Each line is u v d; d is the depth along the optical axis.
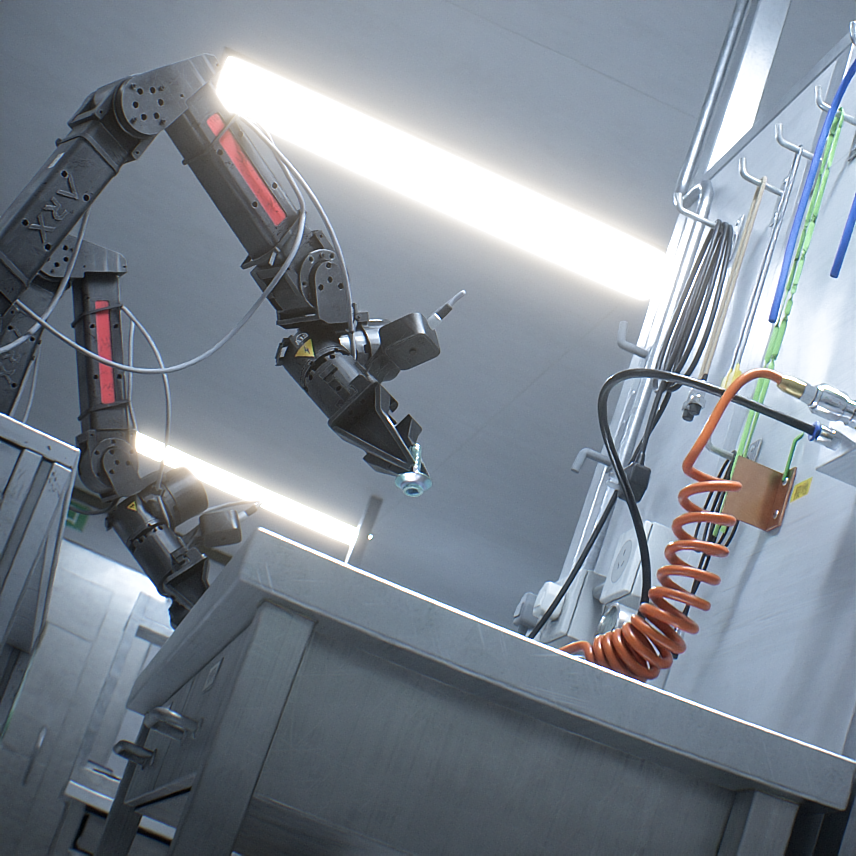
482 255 4.543
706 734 1.224
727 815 1.274
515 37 3.586
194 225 4.980
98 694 8.171
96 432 2.020
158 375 6.340
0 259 1.471
